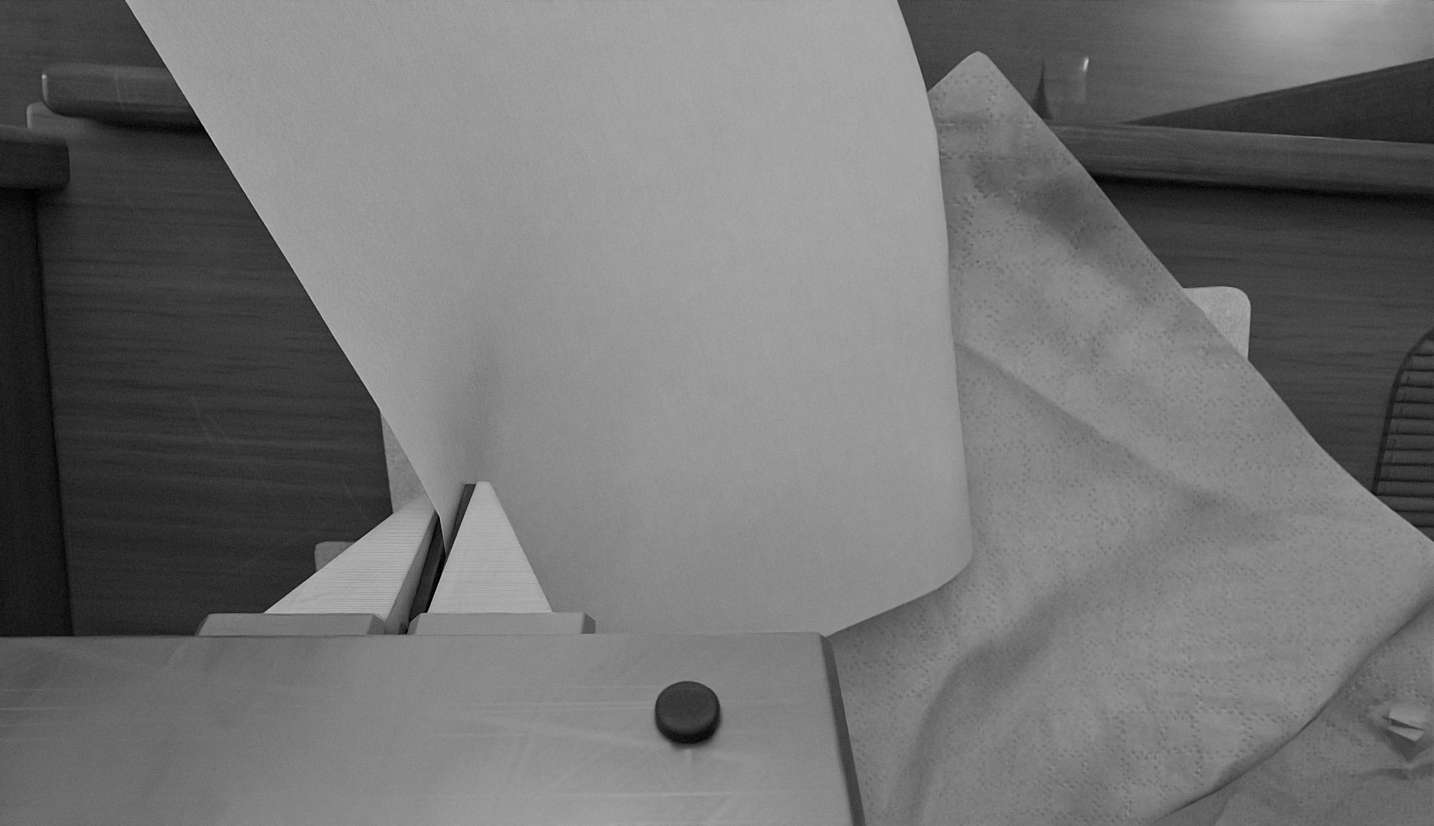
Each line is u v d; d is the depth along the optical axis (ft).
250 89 0.411
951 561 0.870
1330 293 0.944
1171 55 3.760
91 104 0.785
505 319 0.560
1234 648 0.961
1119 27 3.728
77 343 0.893
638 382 0.685
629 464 0.690
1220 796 1.039
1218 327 0.934
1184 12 3.729
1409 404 0.962
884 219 0.746
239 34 0.414
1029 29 3.713
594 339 0.645
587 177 0.631
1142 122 2.949
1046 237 0.881
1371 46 3.792
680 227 0.687
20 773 0.262
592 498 0.661
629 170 0.655
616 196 0.650
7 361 0.844
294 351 0.905
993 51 3.723
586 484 0.653
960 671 0.962
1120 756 0.967
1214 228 0.925
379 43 0.494
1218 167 0.842
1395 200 0.929
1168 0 3.717
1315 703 0.935
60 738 0.271
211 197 0.872
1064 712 0.984
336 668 0.296
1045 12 3.703
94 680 0.289
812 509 0.799
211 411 0.912
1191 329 0.928
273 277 0.890
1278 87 3.806
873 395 0.782
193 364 0.902
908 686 0.949
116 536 0.932
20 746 0.269
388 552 0.440
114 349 0.896
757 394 0.747
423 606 0.432
